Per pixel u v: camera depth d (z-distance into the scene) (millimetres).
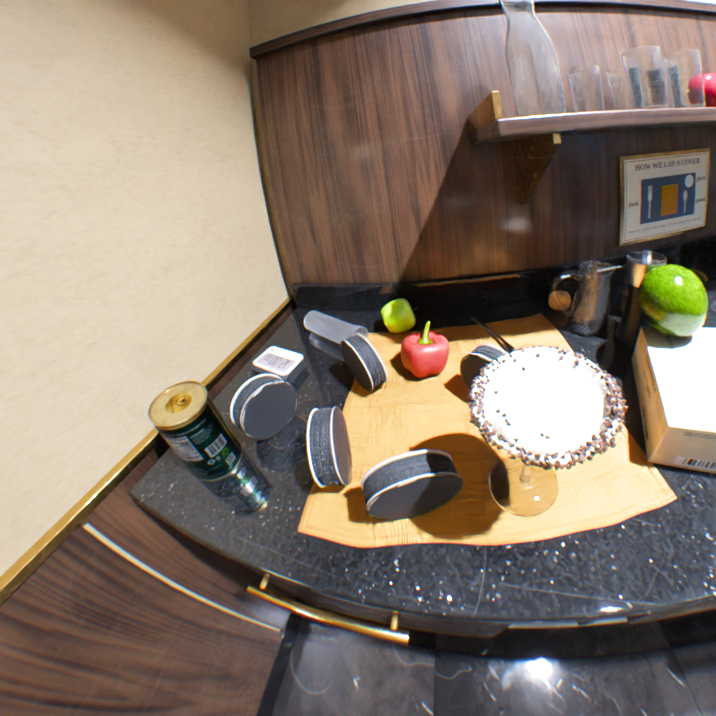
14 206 153
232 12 554
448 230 580
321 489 199
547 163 382
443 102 541
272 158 630
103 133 270
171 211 388
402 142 569
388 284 613
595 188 505
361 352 358
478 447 236
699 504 84
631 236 492
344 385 385
